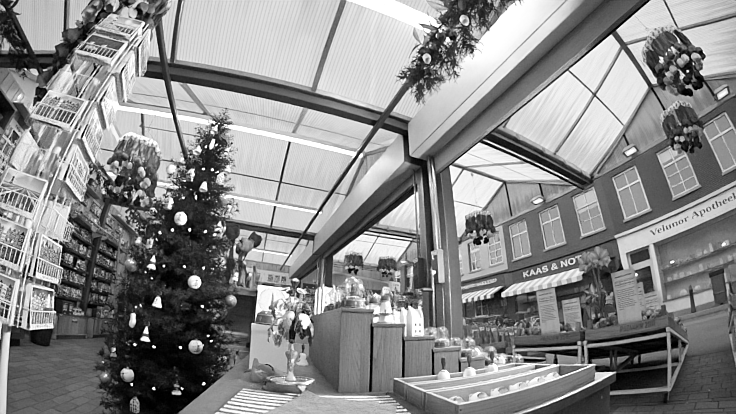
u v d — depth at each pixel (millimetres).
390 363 662
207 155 1419
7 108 1140
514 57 1221
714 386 776
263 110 2644
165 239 1130
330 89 2024
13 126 1363
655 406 1017
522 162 3627
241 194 4078
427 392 462
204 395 428
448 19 1202
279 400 475
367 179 2937
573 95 2594
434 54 1354
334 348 706
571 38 1008
